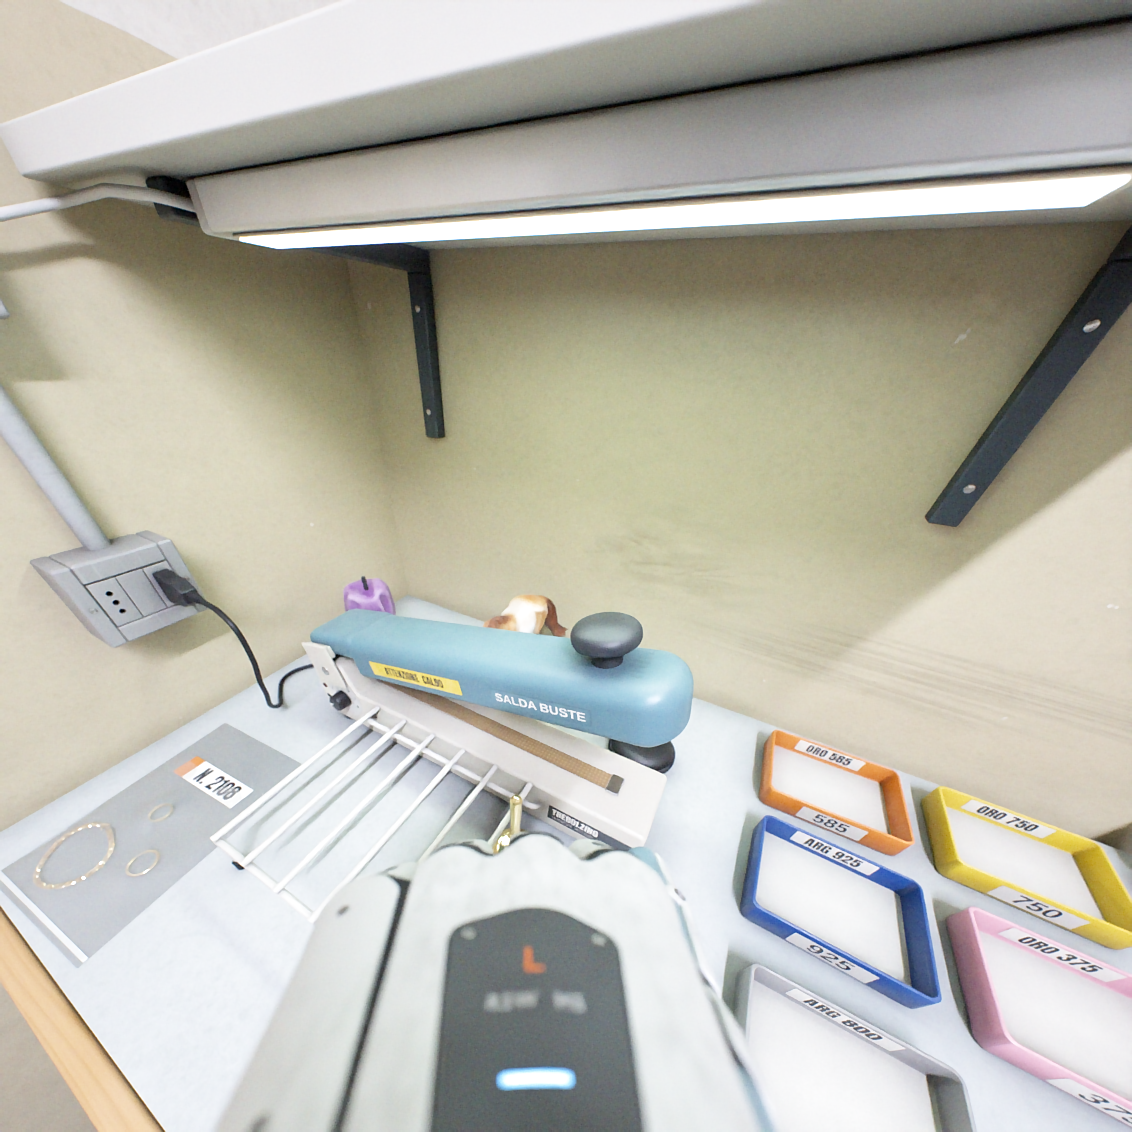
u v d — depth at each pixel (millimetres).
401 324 491
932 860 402
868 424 343
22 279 295
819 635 459
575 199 172
